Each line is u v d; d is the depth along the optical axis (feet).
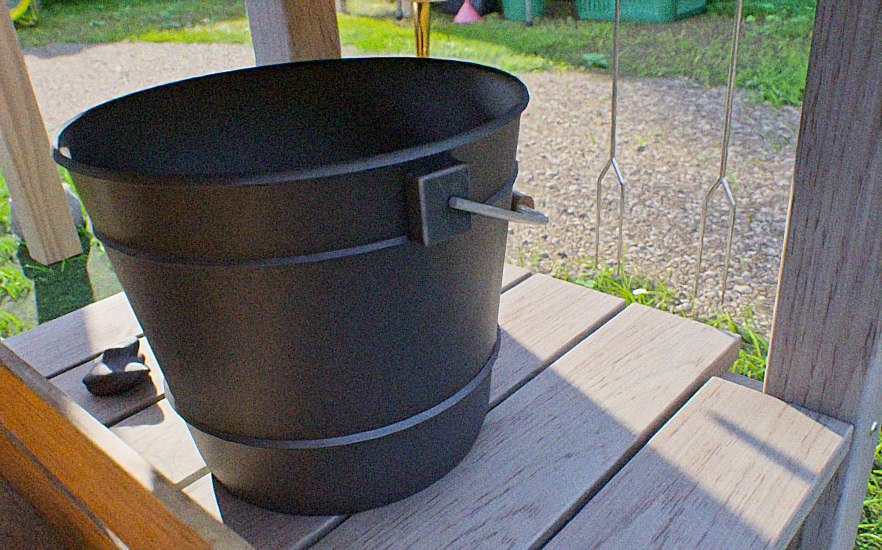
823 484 1.378
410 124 1.625
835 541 1.591
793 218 1.394
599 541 1.238
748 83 6.277
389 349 1.156
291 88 1.633
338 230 1.017
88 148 1.297
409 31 9.702
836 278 1.381
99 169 1.010
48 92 7.964
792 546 1.666
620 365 1.692
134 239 1.070
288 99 1.638
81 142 1.275
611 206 4.048
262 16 2.245
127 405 1.682
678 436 1.460
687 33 8.574
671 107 5.767
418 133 1.621
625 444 1.450
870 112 1.242
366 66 1.622
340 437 1.216
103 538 1.028
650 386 1.613
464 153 1.069
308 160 1.686
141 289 1.144
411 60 1.590
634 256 3.480
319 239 1.017
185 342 1.157
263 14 2.238
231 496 1.395
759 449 1.411
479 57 8.113
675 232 3.689
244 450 1.261
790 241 1.414
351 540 1.277
